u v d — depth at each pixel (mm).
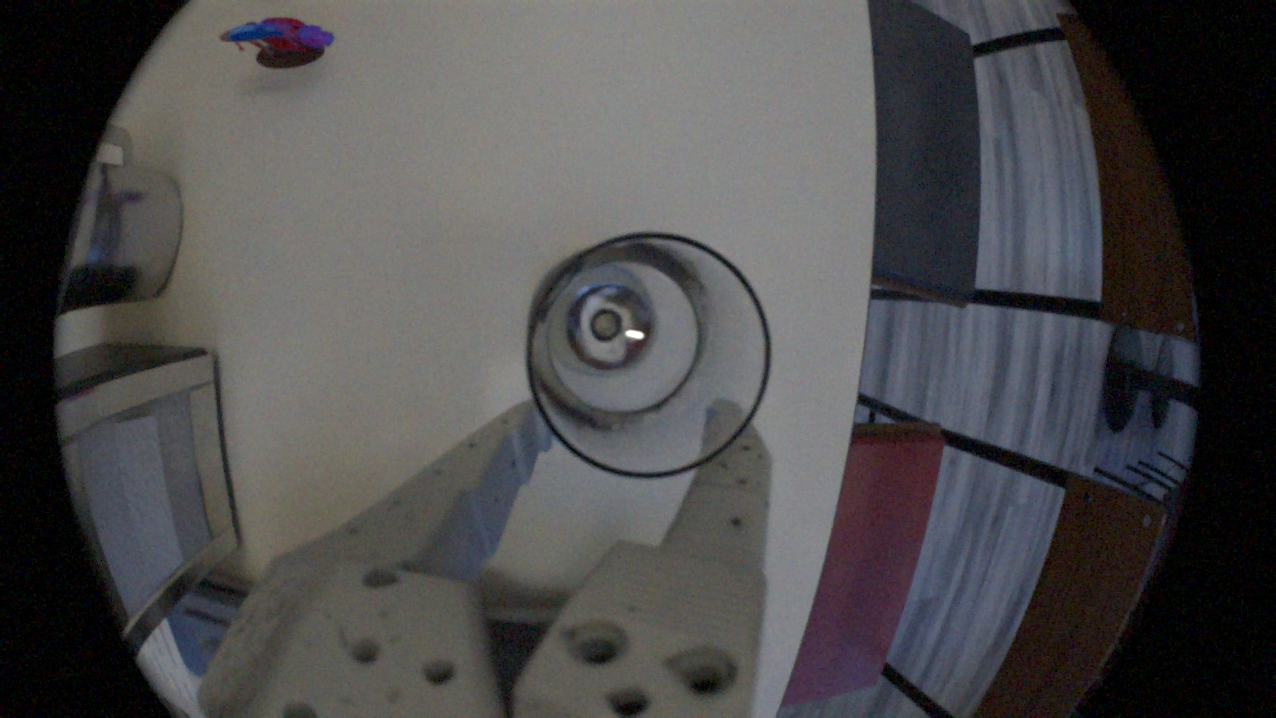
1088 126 1065
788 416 238
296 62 184
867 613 585
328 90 191
